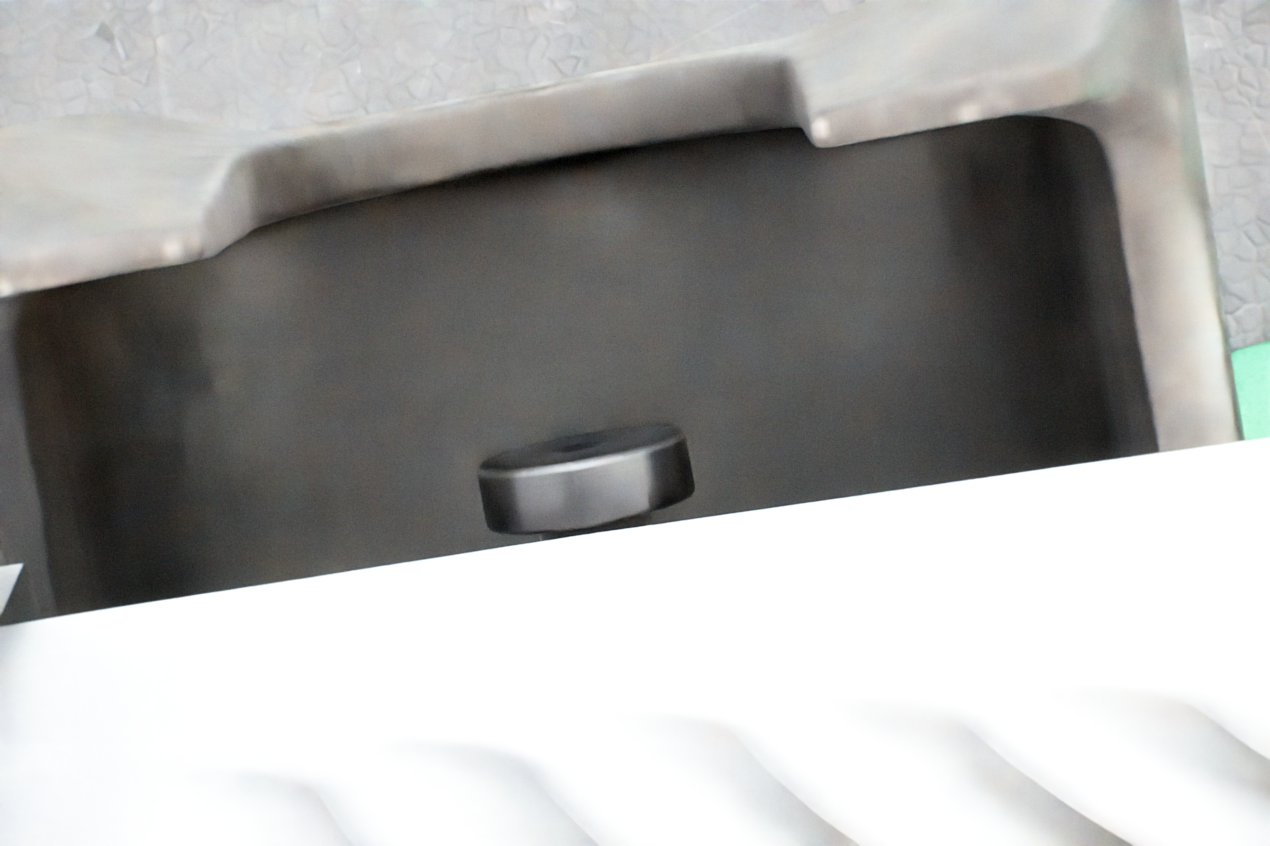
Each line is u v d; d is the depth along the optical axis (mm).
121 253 207
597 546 72
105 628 72
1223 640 63
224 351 261
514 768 64
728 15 378
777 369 263
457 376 263
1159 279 219
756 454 264
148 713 67
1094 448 250
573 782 62
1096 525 69
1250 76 370
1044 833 61
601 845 61
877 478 263
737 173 261
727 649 66
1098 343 244
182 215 209
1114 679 62
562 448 235
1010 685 63
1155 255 219
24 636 72
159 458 257
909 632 65
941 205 257
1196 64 371
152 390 257
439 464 264
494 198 261
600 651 67
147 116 256
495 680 66
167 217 208
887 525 71
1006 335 256
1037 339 254
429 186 260
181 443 259
